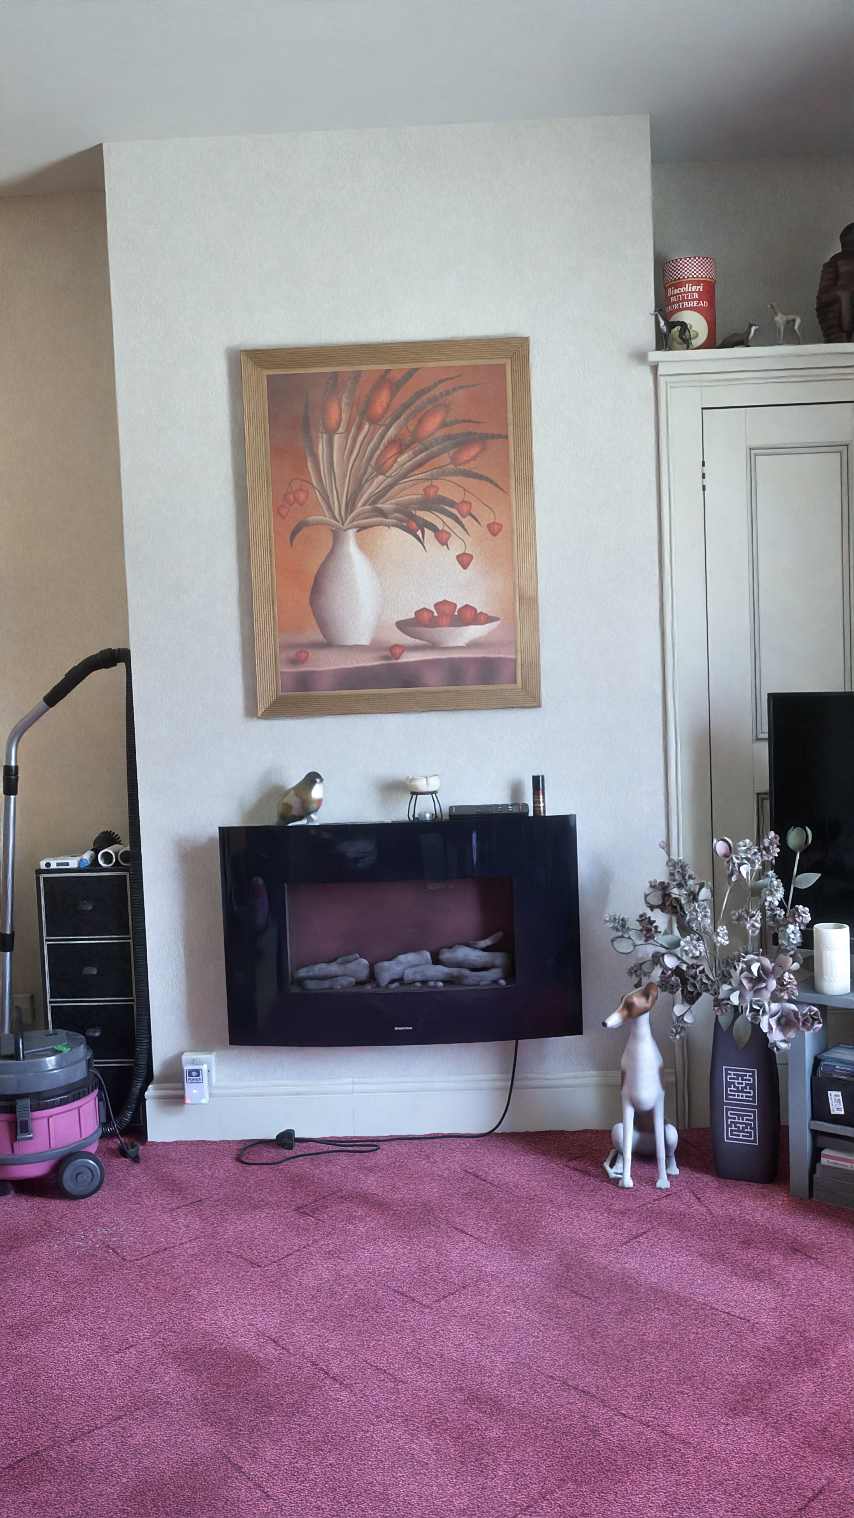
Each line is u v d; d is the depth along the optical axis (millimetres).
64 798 3971
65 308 3867
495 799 3575
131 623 3571
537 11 2864
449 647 3531
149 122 3367
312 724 3575
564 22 2919
